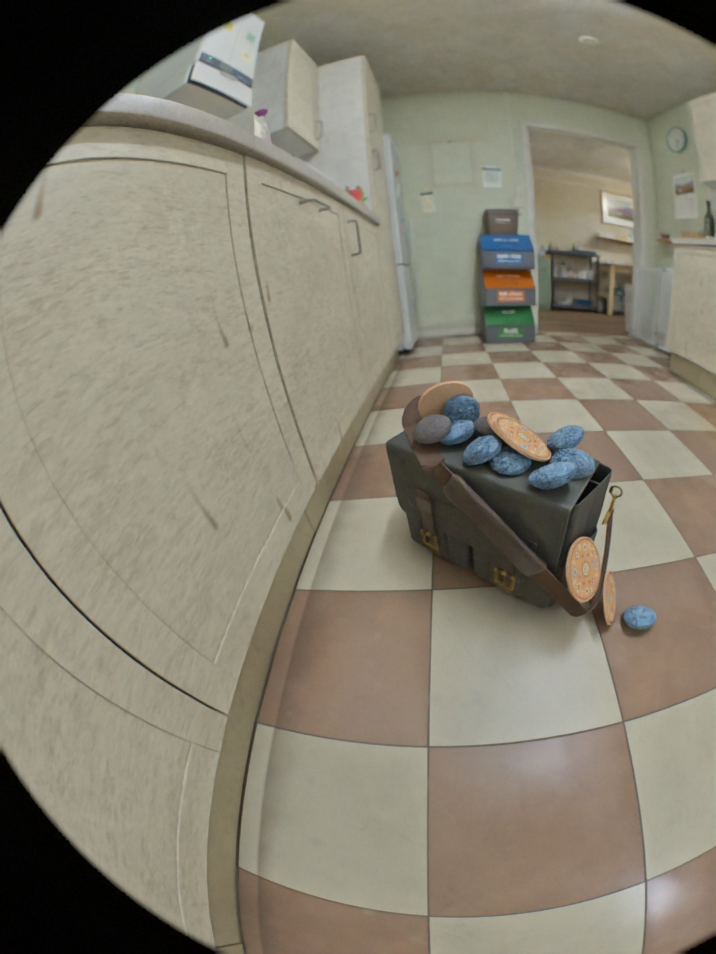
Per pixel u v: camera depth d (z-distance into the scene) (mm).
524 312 2176
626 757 313
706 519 676
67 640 96
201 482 317
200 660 260
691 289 1209
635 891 111
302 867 183
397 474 579
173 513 265
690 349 1382
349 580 642
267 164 302
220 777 248
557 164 2707
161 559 239
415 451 509
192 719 212
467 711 417
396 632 541
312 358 641
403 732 393
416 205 1854
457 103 1188
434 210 1887
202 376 310
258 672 439
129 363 189
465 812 285
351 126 779
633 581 573
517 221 1782
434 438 484
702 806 195
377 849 232
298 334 566
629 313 2712
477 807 290
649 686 398
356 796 303
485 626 540
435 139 1449
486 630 533
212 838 153
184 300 249
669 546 629
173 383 260
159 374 235
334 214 669
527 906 138
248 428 422
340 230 730
